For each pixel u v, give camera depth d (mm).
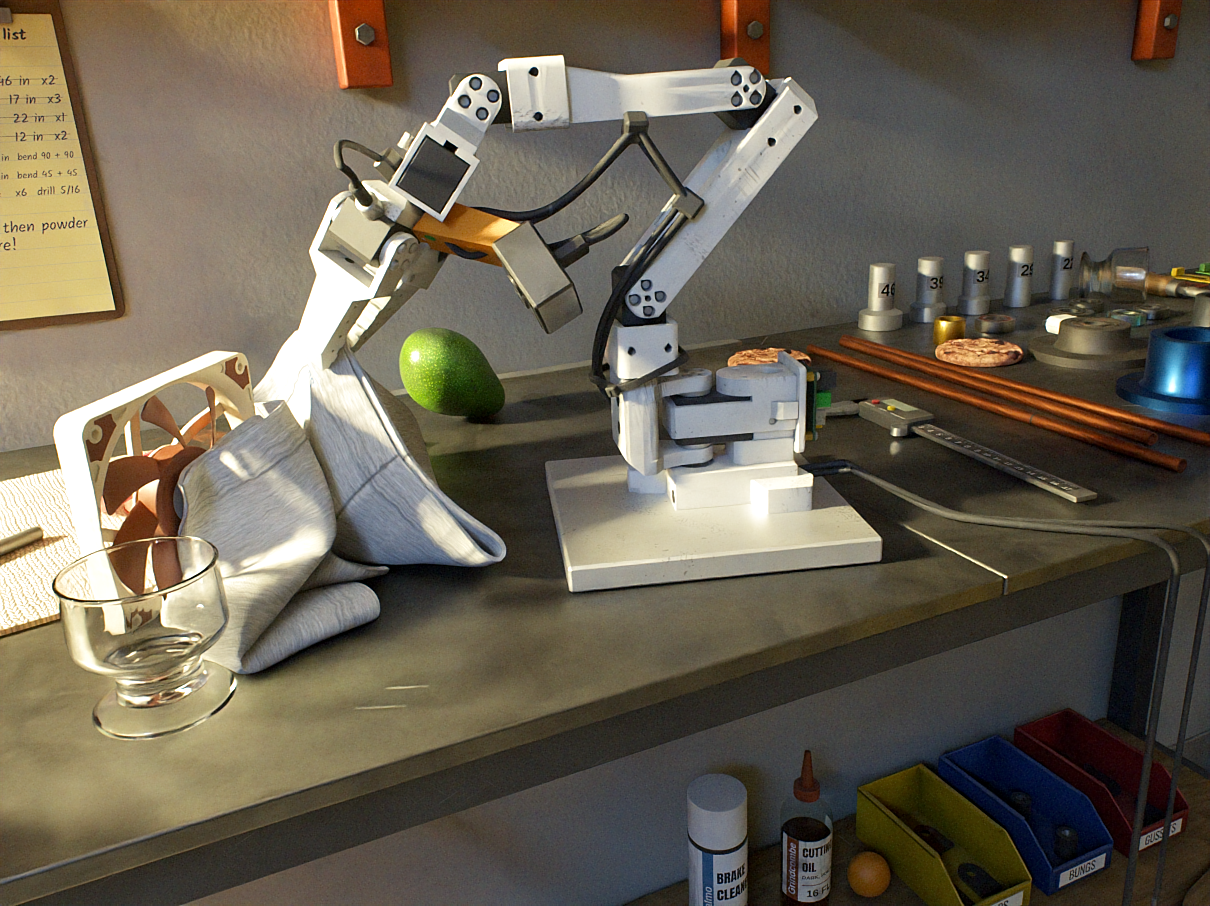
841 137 1073
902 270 1159
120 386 838
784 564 534
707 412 573
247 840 417
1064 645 1489
